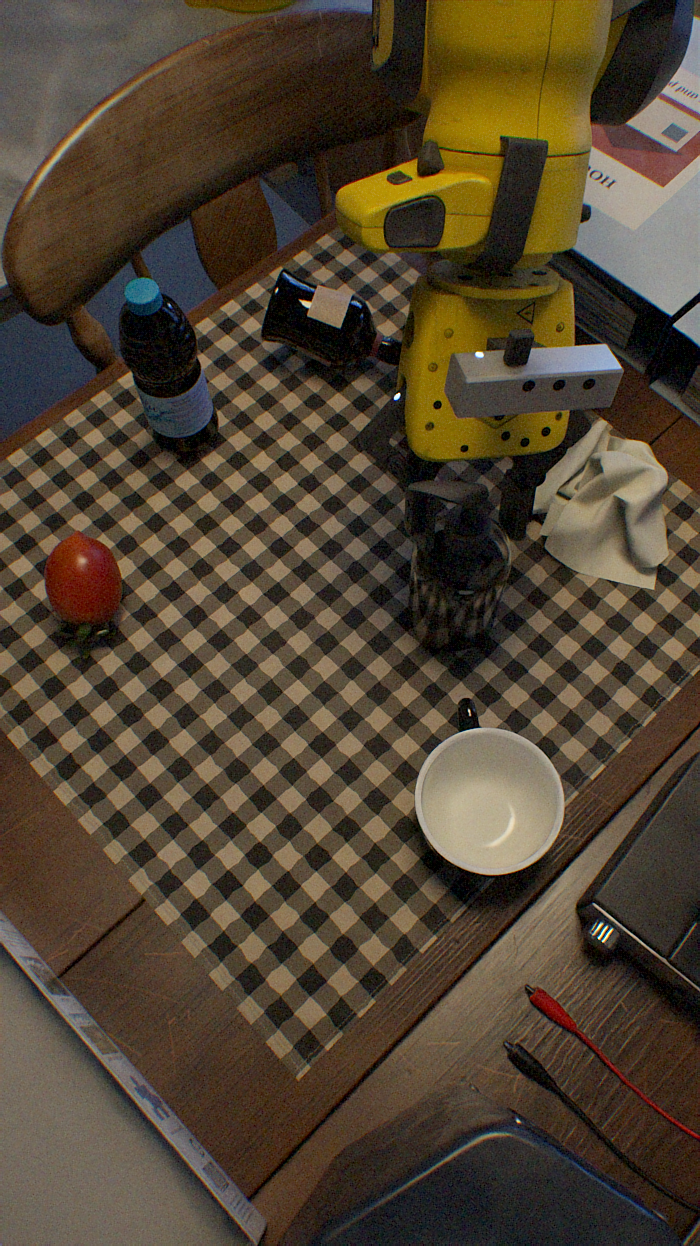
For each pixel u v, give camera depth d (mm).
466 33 420
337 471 768
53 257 794
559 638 710
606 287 782
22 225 762
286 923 627
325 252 862
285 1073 592
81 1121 578
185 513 751
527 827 640
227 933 624
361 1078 592
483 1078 591
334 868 642
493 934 626
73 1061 592
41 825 653
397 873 641
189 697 690
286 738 678
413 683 695
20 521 748
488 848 639
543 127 437
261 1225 543
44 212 770
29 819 655
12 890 636
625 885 584
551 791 616
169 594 723
